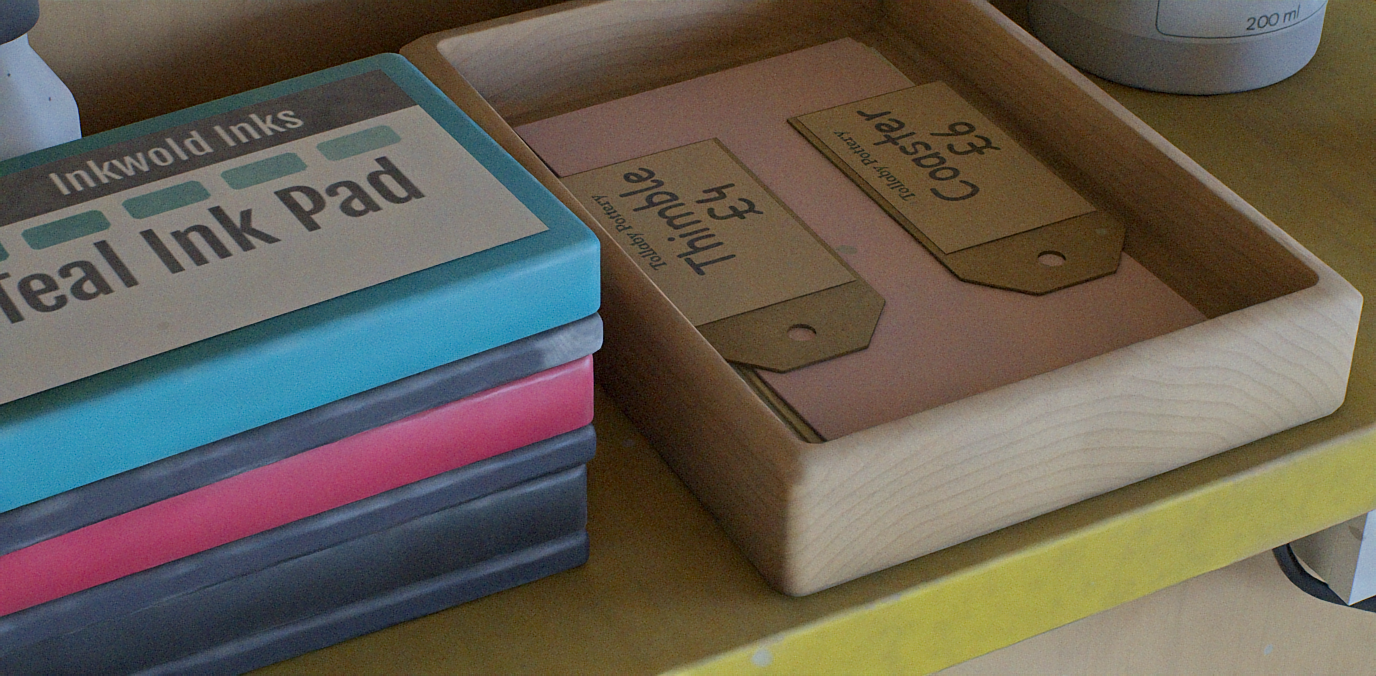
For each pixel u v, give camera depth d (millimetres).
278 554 373
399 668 388
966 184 478
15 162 389
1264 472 431
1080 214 470
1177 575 434
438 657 390
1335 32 553
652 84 514
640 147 489
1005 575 412
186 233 373
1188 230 458
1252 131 519
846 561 400
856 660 406
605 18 506
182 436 350
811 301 447
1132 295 451
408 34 526
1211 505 428
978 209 471
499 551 396
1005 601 415
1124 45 526
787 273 453
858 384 429
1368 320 465
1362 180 504
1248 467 430
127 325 354
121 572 360
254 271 365
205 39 504
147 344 351
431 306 362
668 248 459
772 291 448
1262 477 431
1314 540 731
